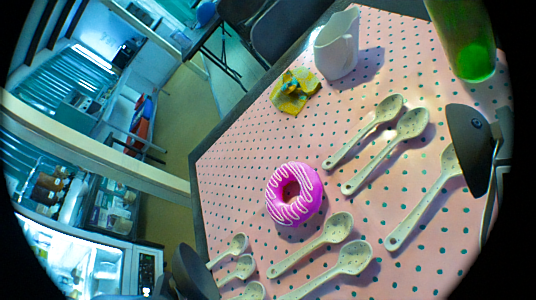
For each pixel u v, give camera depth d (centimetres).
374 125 32.2
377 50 40.4
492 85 23.9
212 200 51.7
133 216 188.7
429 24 35.0
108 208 185.7
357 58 41.5
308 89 46.9
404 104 31.9
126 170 88.6
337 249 28.3
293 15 67.6
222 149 59.8
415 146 28.0
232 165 53.2
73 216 165.2
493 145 6.6
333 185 33.5
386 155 28.9
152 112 341.6
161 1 459.4
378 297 22.3
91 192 167.0
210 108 263.6
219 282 36.7
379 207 27.5
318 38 42.7
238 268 35.9
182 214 192.2
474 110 7.5
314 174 33.7
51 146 72.6
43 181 164.9
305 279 29.0
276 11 66.2
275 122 50.3
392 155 29.6
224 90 262.1
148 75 479.0
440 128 26.8
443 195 23.1
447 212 22.0
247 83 231.5
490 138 6.7
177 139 285.6
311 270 29.1
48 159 219.2
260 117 55.2
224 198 49.2
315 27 58.9
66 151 75.5
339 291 25.4
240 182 48.2
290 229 34.6
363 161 32.1
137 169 92.4
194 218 53.1
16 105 64.9
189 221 180.1
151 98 392.8
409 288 20.7
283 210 32.9
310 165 38.0
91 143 82.9
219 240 43.5
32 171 159.7
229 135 60.9
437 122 27.4
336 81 43.8
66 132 76.8
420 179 25.7
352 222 26.9
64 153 75.7
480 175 6.6
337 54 39.4
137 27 259.3
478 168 6.5
